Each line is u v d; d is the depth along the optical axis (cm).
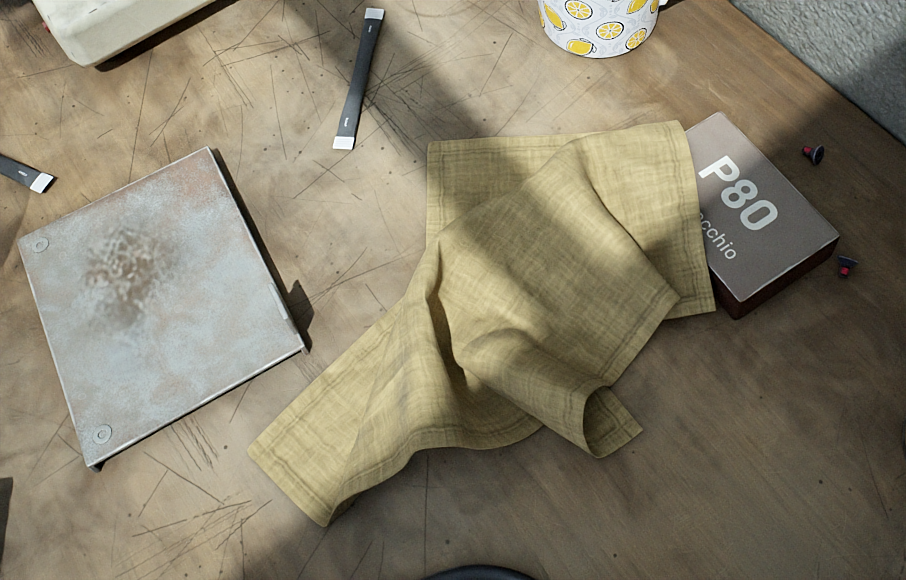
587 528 47.5
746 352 52.0
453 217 57.8
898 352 51.4
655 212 54.6
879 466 48.2
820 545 46.3
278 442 50.8
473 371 50.8
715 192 54.8
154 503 49.7
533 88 63.0
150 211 58.3
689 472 48.7
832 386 50.6
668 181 55.0
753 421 49.9
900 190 56.9
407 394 47.9
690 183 54.5
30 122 64.4
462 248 53.8
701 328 52.9
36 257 57.1
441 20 66.9
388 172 60.1
